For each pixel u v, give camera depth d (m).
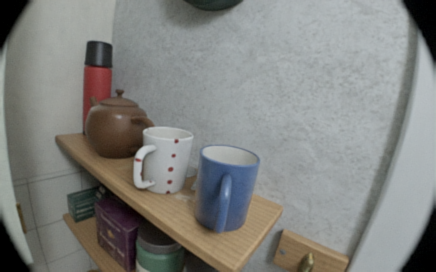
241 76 0.357
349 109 0.266
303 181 0.314
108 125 0.382
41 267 0.537
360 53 0.249
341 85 0.269
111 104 0.396
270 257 0.361
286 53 0.307
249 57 0.344
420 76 0.198
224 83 0.379
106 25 0.568
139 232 0.363
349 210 0.277
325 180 0.294
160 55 0.473
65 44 0.493
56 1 0.439
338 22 0.259
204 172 0.242
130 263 0.418
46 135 0.511
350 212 0.277
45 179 0.524
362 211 0.267
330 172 0.289
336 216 0.289
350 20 0.250
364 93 0.253
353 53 0.254
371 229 0.247
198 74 0.412
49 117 0.508
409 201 0.217
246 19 0.339
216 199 0.238
